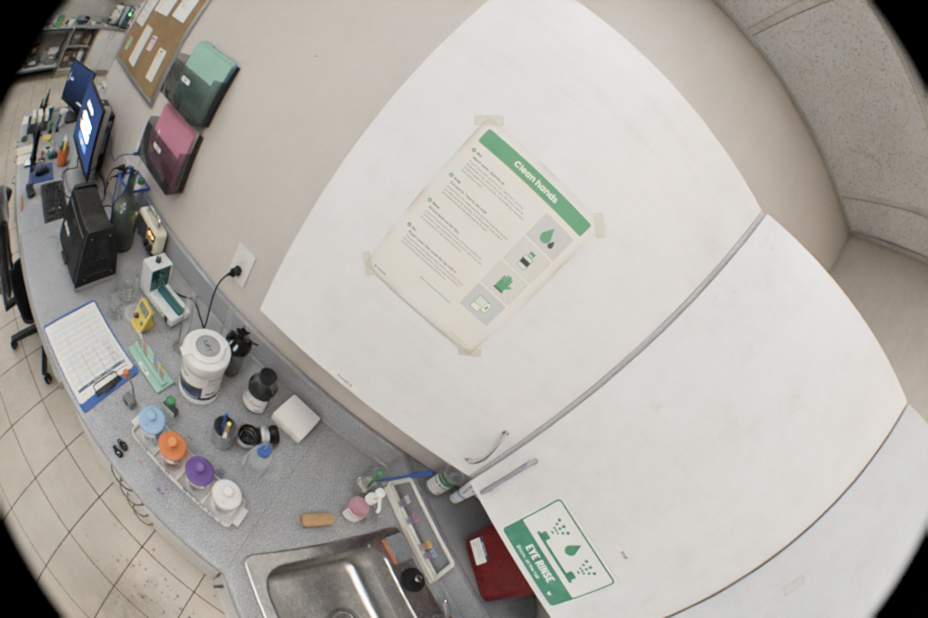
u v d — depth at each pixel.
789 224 0.574
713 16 0.406
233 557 0.428
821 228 0.545
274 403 0.849
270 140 0.676
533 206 0.402
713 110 0.523
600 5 0.473
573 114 0.353
